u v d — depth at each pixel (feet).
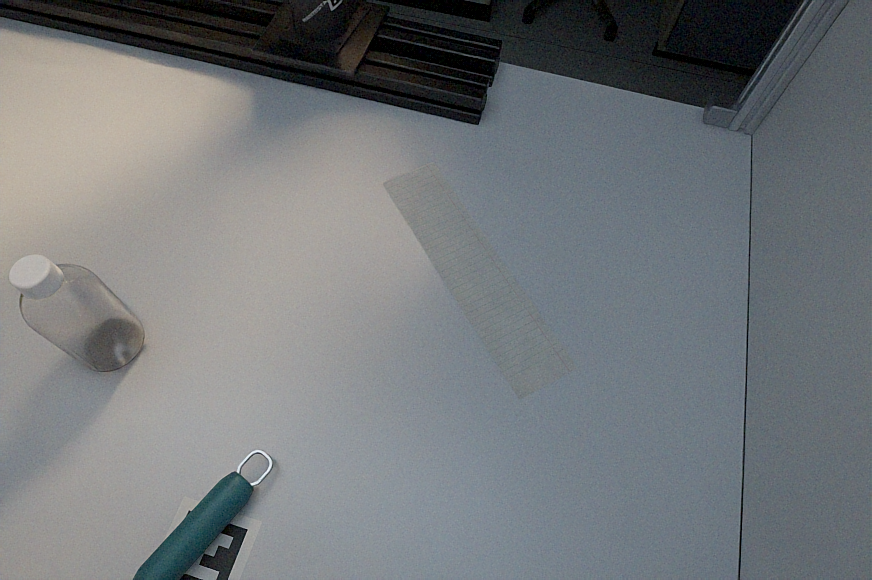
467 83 2.117
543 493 1.546
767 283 1.751
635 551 1.482
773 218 1.828
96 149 2.080
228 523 1.447
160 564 1.351
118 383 1.660
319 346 1.733
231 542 1.466
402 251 1.903
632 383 1.703
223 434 1.599
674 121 2.223
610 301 1.834
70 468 1.542
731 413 1.666
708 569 1.465
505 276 1.865
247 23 2.355
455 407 1.654
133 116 2.162
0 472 1.531
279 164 2.067
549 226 1.967
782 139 1.916
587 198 2.030
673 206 2.024
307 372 1.693
